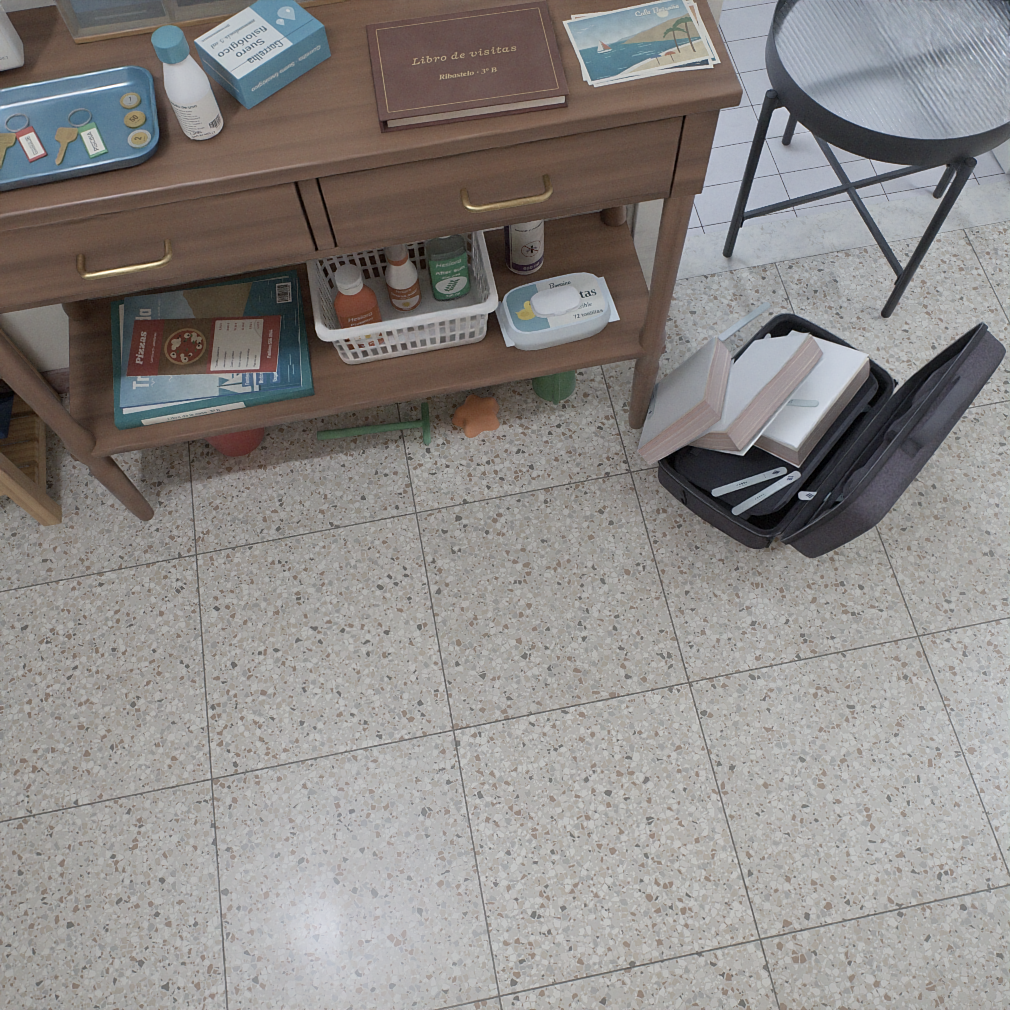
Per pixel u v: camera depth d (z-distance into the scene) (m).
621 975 1.444
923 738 1.572
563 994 1.436
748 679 1.619
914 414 1.416
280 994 1.446
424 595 1.695
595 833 1.526
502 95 1.063
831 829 1.519
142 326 1.572
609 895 1.489
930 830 1.515
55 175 1.038
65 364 1.817
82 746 1.604
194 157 1.064
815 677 1.618
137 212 1.078
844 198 2.026
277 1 1.099
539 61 1.083
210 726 1.612
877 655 1.630
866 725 1.583
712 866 1.502
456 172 1.118
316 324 1.457
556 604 1.682
